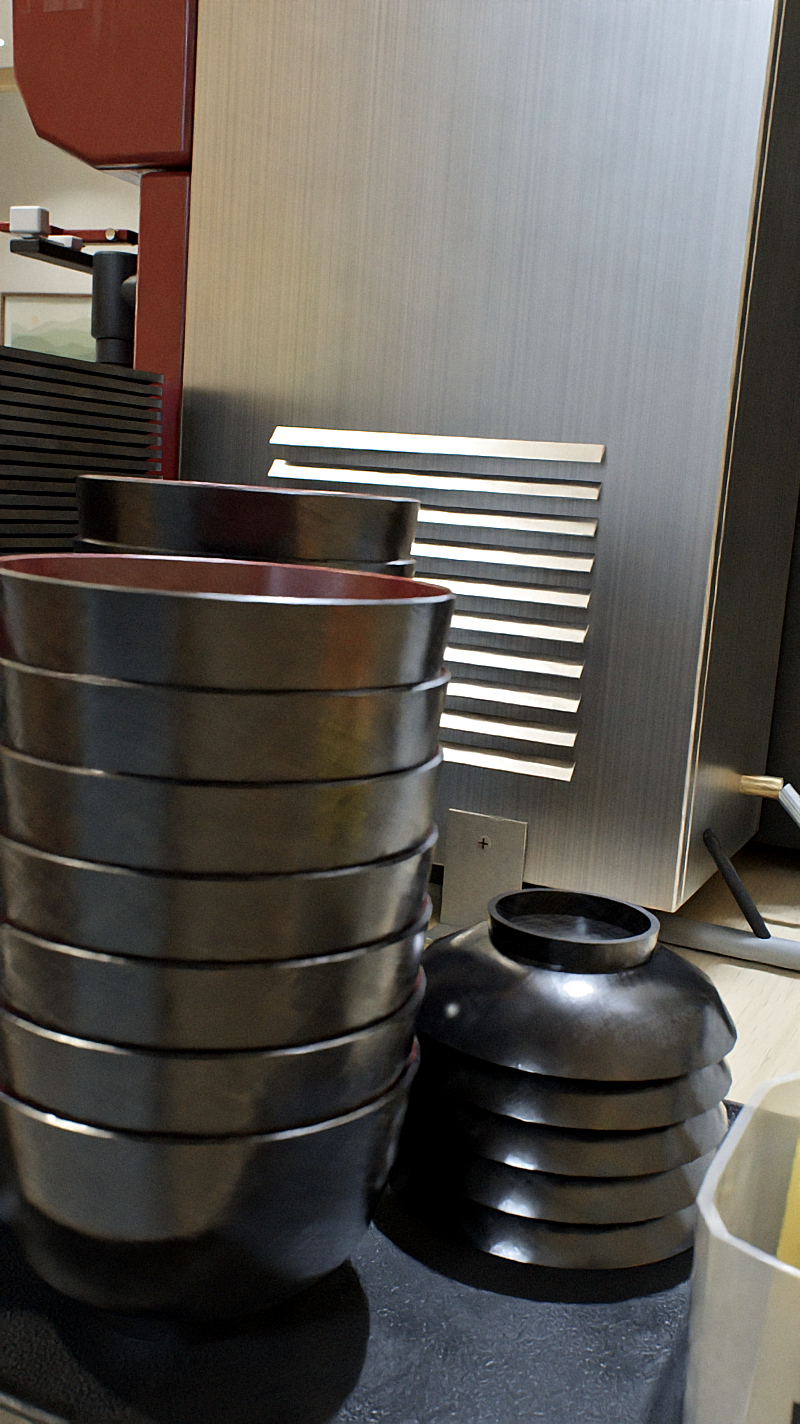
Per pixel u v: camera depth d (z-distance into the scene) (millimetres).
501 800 644
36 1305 340
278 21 650
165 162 689
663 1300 362
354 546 405
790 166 617
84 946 289
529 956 390
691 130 573
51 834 289
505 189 610
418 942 322
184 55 675
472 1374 326
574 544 614
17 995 300
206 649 274
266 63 656
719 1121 399
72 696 280
